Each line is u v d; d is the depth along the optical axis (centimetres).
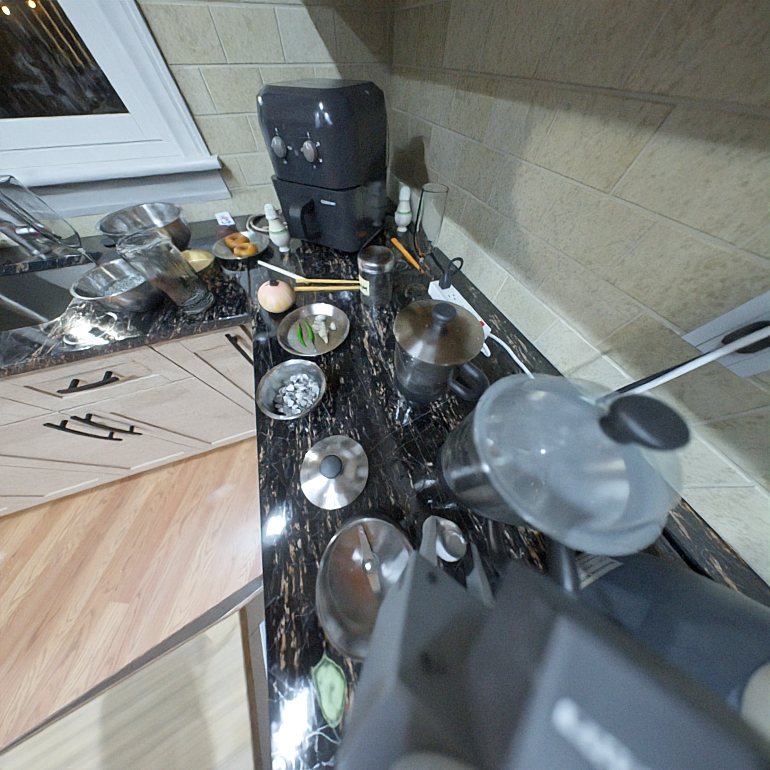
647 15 22.4
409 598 11.9
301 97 40.7
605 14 24.8
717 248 22.4
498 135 40.4
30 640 82.9
